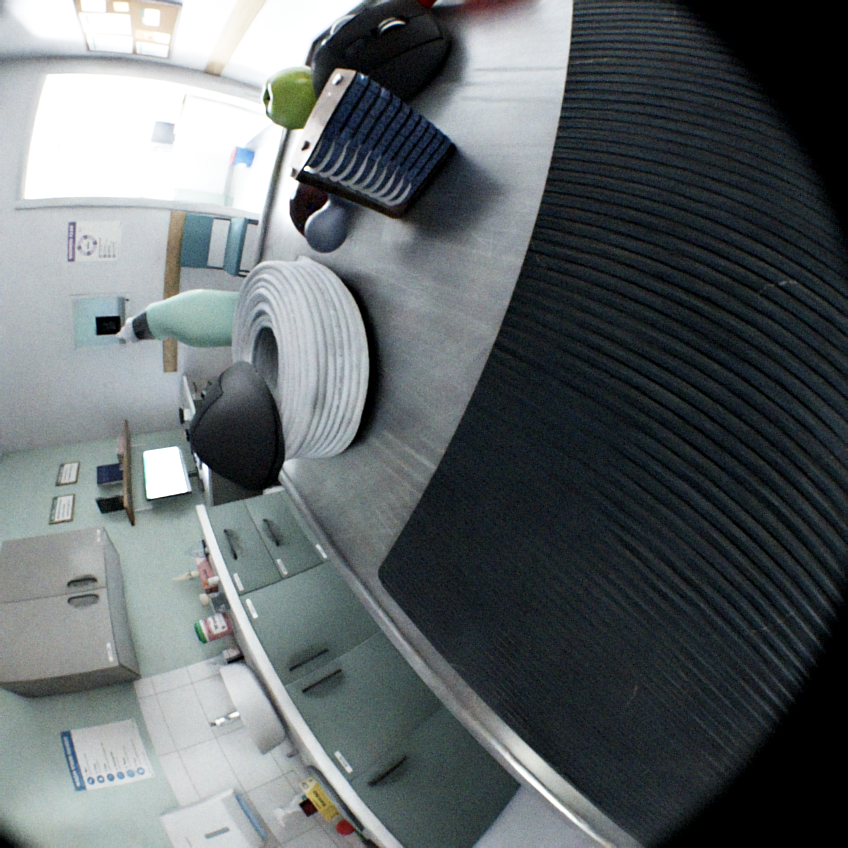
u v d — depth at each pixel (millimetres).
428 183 133
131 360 2023
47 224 1094
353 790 413
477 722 128
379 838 267
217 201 3083
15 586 708
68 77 548
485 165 104
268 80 148
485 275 121
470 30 69
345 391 181
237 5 457
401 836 274
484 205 111
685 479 56
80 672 594
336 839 398
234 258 1713
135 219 1477
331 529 269
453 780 442
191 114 1467
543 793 66
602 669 70
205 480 1800
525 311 104
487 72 79
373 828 298
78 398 1863
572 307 87
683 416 57
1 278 1039
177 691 874
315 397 173
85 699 635
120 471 1817
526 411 110
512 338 111
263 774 641
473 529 137
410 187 134
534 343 103
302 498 311
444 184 126
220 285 2150
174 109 1522
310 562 1194
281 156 276
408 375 172
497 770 451
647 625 59
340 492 248
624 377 74
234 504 1370
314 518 290
